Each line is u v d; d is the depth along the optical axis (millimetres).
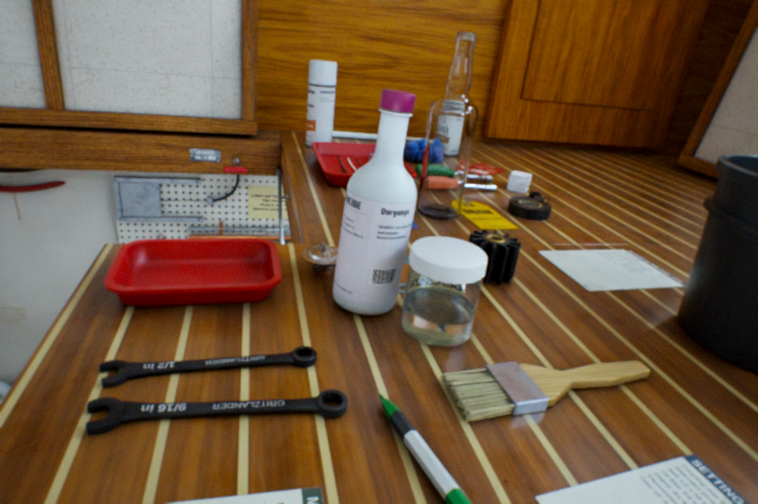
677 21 1407
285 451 336
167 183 1315
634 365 454
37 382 371
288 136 1279
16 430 327
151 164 1169
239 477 313
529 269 657
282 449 337
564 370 455
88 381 378
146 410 349
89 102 1100
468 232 762
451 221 801
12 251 1318
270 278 535
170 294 474
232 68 1140
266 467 322
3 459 305
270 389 392
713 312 497
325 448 342
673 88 1507
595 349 493
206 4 1079
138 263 549
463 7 1303
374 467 331
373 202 453
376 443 351
